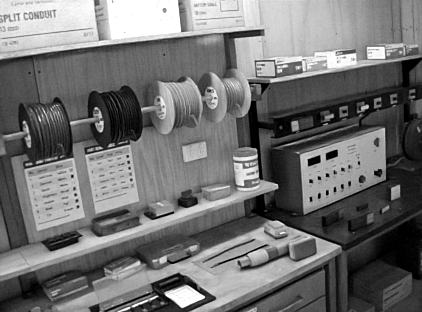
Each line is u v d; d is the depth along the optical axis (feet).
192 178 7.428
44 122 5.237
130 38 5.645
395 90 9.121
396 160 10.347
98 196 6.553
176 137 7.169
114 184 6.672
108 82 6.655
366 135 8.572
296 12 8.532
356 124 9.354
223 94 6.589
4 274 5.221
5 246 5.883
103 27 5.737
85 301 5.803
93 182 6.486
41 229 6.133
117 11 5.580
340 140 8.189
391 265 9.480
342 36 9.322
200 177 7.512
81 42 5.358
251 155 7.220
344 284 6.923
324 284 6.568
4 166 5.965
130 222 6.284
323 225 7.323
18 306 5.785
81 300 5.835
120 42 5.579
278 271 6.104
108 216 6.396
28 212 6.012
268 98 8.394
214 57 7.629
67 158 6.230
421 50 10.148
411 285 9.124
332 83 9.309
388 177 9.277
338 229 7.165
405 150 9.516
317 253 6.471
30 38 5.037
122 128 5.805
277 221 7.297
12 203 6.080
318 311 6.579
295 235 7.142
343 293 6.942
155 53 7.019
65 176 6.243
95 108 5.924
